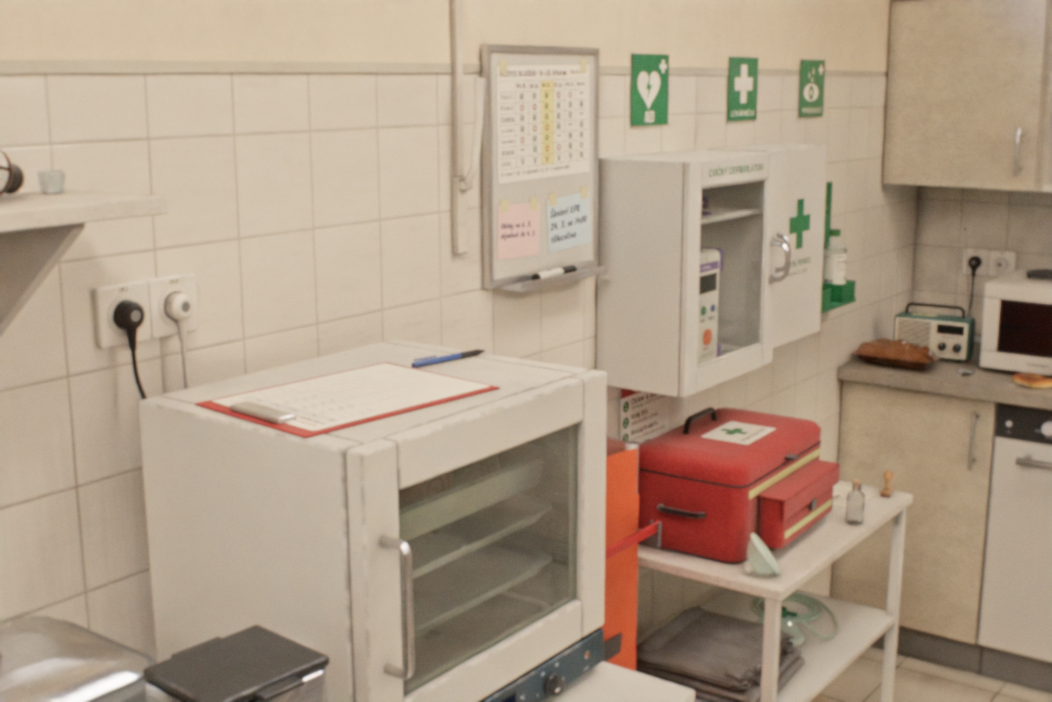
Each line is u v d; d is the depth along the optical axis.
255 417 1.536
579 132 2.475
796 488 2.626
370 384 1.697
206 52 1.747
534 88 2.340
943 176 3.699
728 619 2.878
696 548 2.618
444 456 1.514
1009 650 3.573
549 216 2.428
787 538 2.606
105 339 1.661
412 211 2.133
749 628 2.831
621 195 2.537
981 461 3.530
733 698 2.615
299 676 1.238
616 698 1.797
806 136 3.354
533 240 2.395
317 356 1.994
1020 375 3.461
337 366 1.824
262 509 1.516
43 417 1.610
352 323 2.049
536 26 2.347
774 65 3.153
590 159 2.519
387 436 1.473
